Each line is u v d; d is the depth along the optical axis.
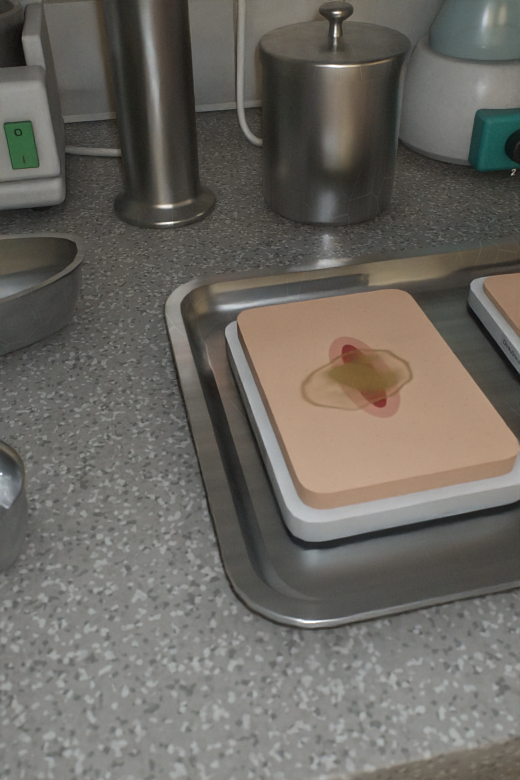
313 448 0.325
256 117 0.702
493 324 0.421
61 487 0.344
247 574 0.282
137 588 0.301
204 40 0.677
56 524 0.327
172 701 0.265
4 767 0.248
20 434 0.372
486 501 0.323
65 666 0.276
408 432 0.332
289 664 0.275
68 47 0.658
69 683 0.270
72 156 0.636
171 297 0.429
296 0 0.672
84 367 0.412
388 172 0.528
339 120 0.484
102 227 0.537
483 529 0.321
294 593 0.297
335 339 0.386
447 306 0.453
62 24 0.646
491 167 0.584
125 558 0.313
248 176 0.602
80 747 0.253
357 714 0.261
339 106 0.478
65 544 0.319
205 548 0.316
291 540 0.318
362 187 0.517
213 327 0.439
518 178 0.594
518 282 0.441
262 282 0.447
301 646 0.281
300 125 0.492
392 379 0.359
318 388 0.356
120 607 0.295
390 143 0.514
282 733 0.256
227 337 0.405
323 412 0.343
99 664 0.276
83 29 0.652
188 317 0.431
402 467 0.315
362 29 0.506
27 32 0.516
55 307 0.416
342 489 0.306
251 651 0.279
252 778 0.244
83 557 0.313
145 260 0.501
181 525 0.326
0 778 0.245
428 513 0.319
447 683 0.269
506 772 0.271
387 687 0.268
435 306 0.453
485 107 0.572
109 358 0.419
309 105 0.482
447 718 0.259
